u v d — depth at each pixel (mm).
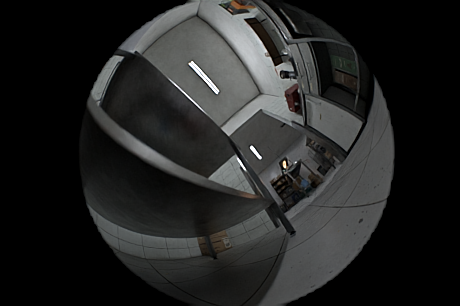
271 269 104
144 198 85
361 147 228
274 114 1868
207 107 2388
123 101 222
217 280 95
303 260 73
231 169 1748
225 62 1709
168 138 568
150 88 308
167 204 114
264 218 988
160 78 306
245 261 241
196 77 1727
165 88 364
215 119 2721
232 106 2667
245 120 2310
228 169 1792
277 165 5458
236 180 1558
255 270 130
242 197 200
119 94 168
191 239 796
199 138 686
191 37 841
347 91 389
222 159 920
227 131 2520
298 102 1241
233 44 1254
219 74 1899
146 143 491
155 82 304
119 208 62
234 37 986
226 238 945
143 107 349
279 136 4484
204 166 879
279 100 1971
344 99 424
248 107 2590
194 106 526
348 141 546
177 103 462
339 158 781
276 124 3880
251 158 4608
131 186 64
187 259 450
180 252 520
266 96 2391
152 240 390
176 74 1439
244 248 558
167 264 194
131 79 178
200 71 1617
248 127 3404
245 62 1745
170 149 623
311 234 174
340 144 709
